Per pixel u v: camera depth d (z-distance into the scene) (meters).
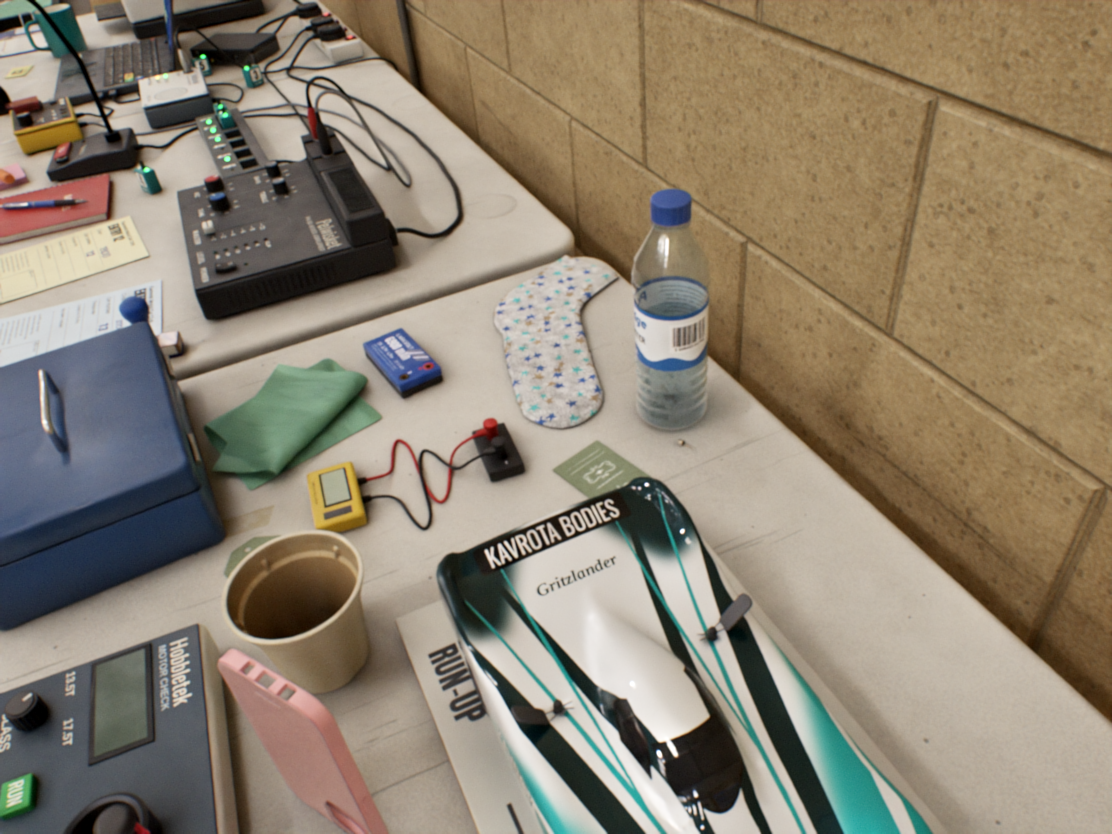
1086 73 0.533
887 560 0.640
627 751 0.467
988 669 0.564
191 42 1.925
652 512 0.593
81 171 1.357
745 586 0.633
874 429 0.854
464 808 0.525
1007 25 0.571
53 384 0.747
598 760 0.469
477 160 1.275
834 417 0.910
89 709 0.558
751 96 0.853
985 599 0.788
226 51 1.741
